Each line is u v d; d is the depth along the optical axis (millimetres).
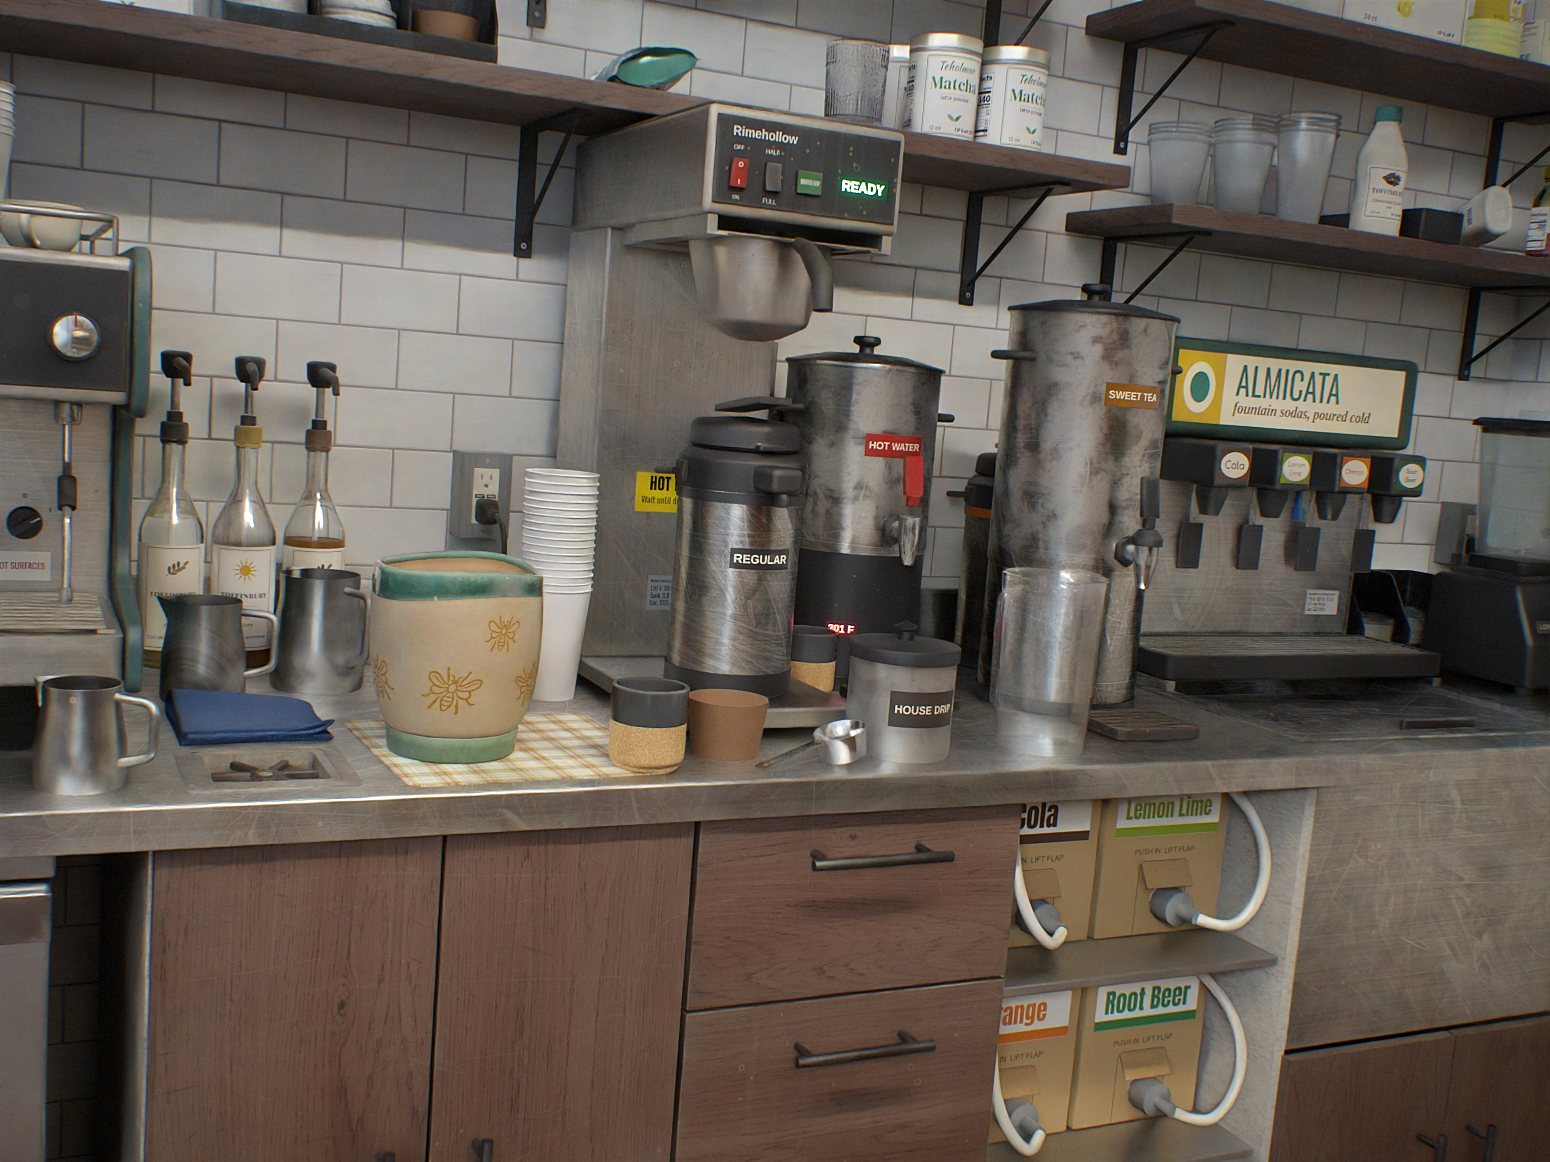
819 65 2292
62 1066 2052
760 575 1829
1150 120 2552
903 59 2227
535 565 1893
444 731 1571
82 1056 2061
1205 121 2599
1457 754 2064
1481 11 2530
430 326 2110
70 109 1889
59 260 1432
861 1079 1754
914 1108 1792
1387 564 2925
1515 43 2557
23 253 1420
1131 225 2363
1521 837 2193
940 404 2465
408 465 2126
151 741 1403
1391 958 2118
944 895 1765
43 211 1449
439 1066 1538
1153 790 1853
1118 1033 2091
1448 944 2162
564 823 1541
